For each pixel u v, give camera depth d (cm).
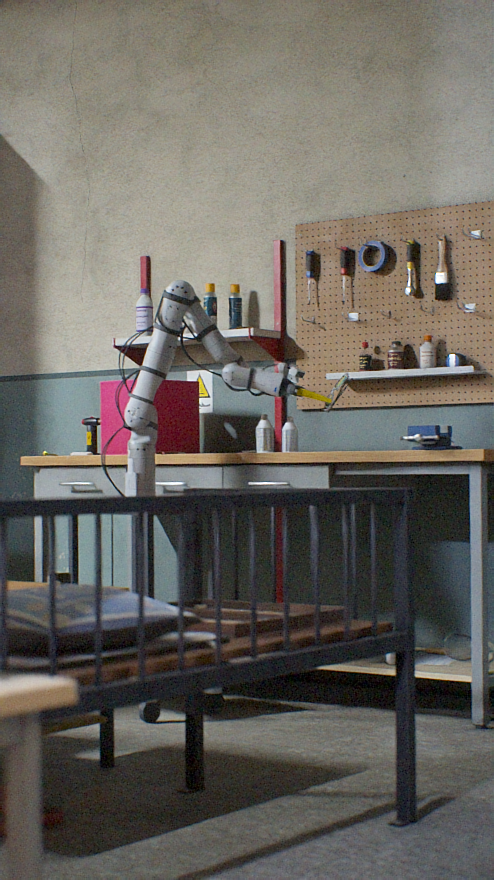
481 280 520.8
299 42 570.5
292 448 541.7
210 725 465.3
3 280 663.4
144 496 262.5
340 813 344.5
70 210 639.9
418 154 538.9
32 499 240.3
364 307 549.1
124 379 494.6
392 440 543.9
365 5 553.1
